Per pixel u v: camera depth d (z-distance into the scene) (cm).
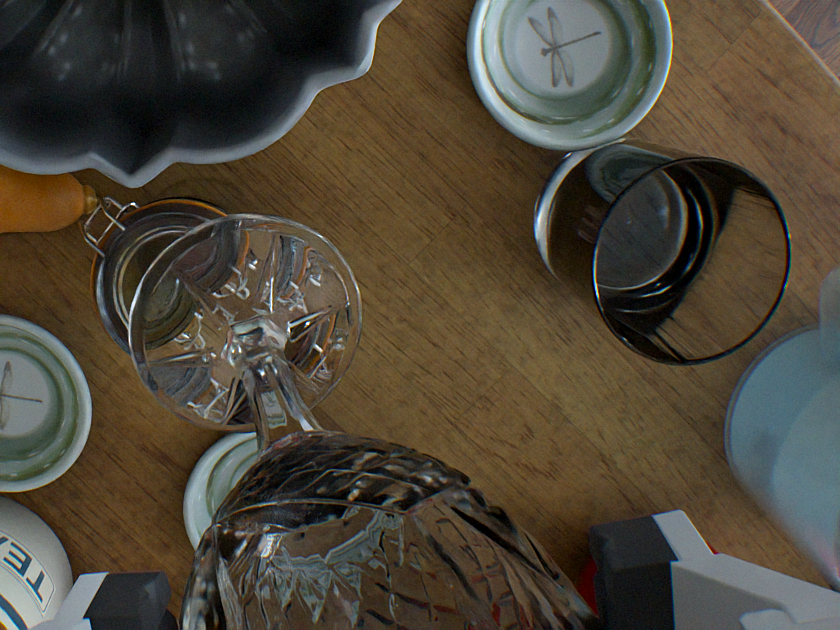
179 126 39.5
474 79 41.5
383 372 46.1
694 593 11.3
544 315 44.6
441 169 44.4
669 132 42.7
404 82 44.2
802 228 42.2
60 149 38.5
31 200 43.8
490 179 44.2
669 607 11.8
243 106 41.7
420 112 44.2
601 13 41.6
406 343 45.7
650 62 40.8
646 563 11.8
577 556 45.8
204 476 46.2
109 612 13.8
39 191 43.9
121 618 13.6
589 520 45.5
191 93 43.4
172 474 48.3
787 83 41.5
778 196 42.2
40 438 48.0
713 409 43.9
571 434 45.1
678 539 12.2
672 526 12.6
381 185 44.9
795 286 42.6
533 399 45.2
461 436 45.9
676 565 11.6
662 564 11.7
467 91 43.8
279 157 45.5
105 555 49.4
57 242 47.6
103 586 14.7
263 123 36.9
